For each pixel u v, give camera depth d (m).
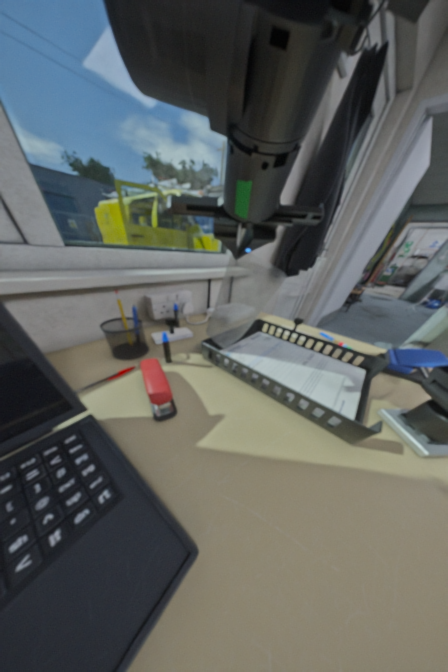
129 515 0.163
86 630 0.114
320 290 1.928
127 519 0.161
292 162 0.130
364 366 0.415
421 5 0.088
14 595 0.123
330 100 0.619
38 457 0.198
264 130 0.106
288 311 1.892
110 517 0.161
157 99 0.113
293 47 0.077
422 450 0.250
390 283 7.197
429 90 1.051
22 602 0.121
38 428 0.213
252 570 0.151
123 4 0.078
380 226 1.729
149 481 0.201
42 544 0.144
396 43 0.829
